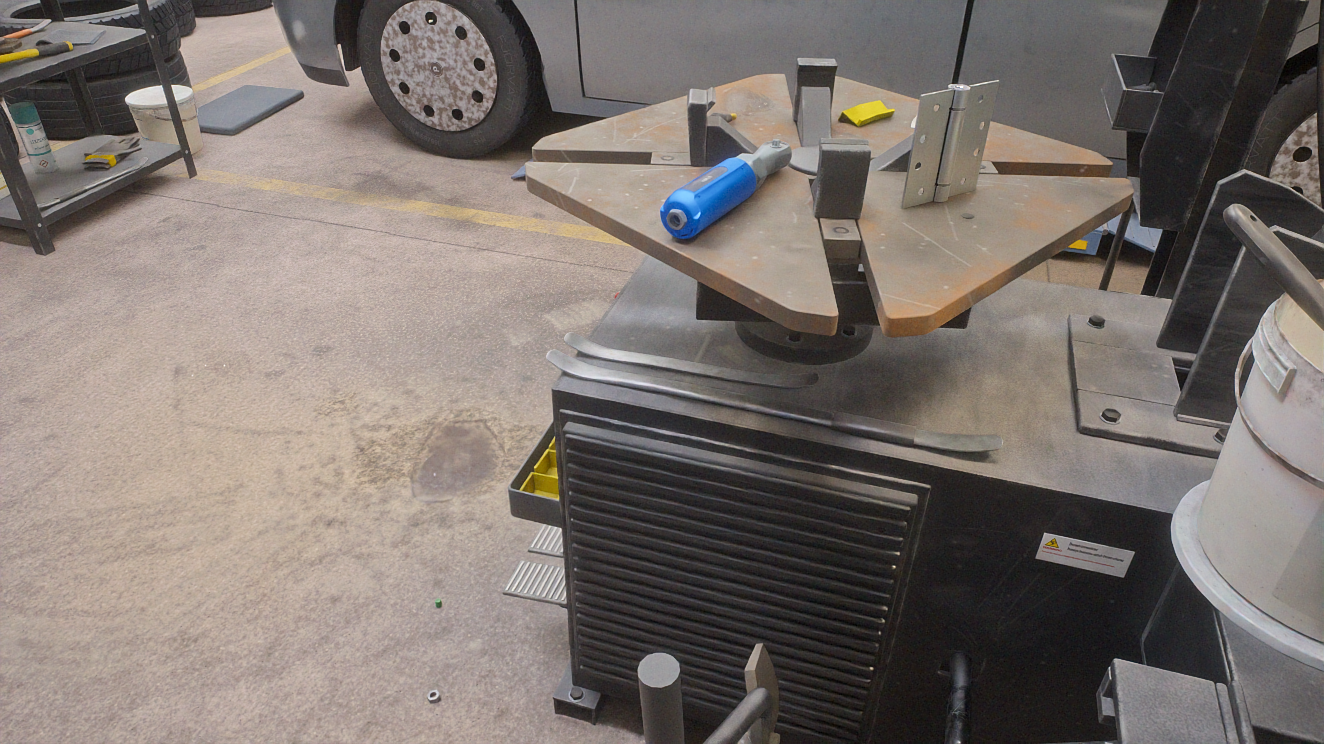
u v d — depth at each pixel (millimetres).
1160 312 1162
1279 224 955
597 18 2621
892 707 1130
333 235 2599
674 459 977
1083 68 2301
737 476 961
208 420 1889
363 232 2616
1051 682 1024
